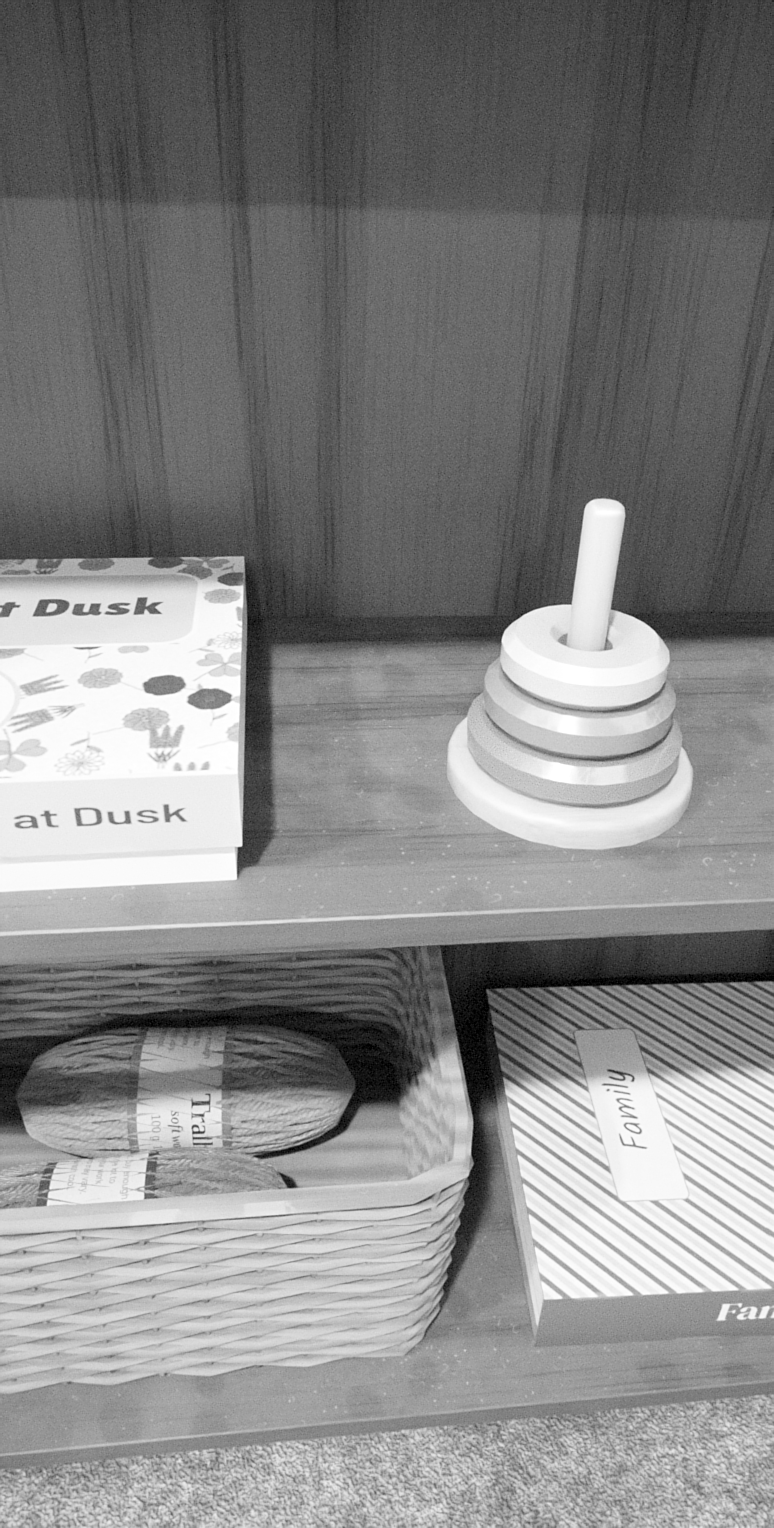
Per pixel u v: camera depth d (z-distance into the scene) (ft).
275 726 1.569
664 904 1.244
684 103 1.522
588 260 1.626
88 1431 1.741
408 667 1.751
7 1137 2.209
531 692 1.321
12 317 1.585
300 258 1.582
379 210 1.557
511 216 1.581
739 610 2.001
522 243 1.603
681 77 1.503
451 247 1.596
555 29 1.456
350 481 1.781
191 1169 1.877
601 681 1.275
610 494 1.844
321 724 1.578
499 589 1.923
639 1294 1.810
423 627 1.889
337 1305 1.713
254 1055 2.110
